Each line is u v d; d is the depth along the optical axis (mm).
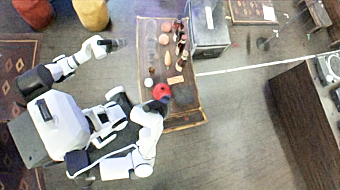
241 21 2761
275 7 3476
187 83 1162
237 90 2180
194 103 1127
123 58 1382
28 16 548
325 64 2069
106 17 1285
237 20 2717
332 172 1728
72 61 511
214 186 1374
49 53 771
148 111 490
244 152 1806
